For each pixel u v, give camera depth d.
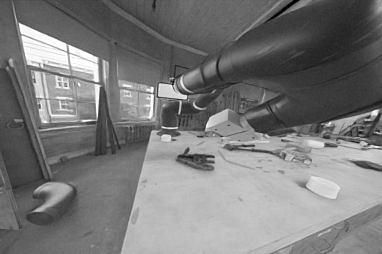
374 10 0.067
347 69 0.093
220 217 0.244
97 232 0.742
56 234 0.712
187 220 0.231
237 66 0.137
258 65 0.118
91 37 1.553
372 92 0.113
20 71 1.097
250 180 0.390
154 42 2.348
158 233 0.203
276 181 0.398
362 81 0.102
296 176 0.444
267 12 1.191
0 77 0.981
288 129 0.218
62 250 0.640
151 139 0.770
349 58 0.086
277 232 0.222
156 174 0.378
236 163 0.506
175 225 0.219
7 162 0.989
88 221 0.805
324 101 0.134
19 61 1.081
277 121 0.194
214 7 1.624
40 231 0.721
